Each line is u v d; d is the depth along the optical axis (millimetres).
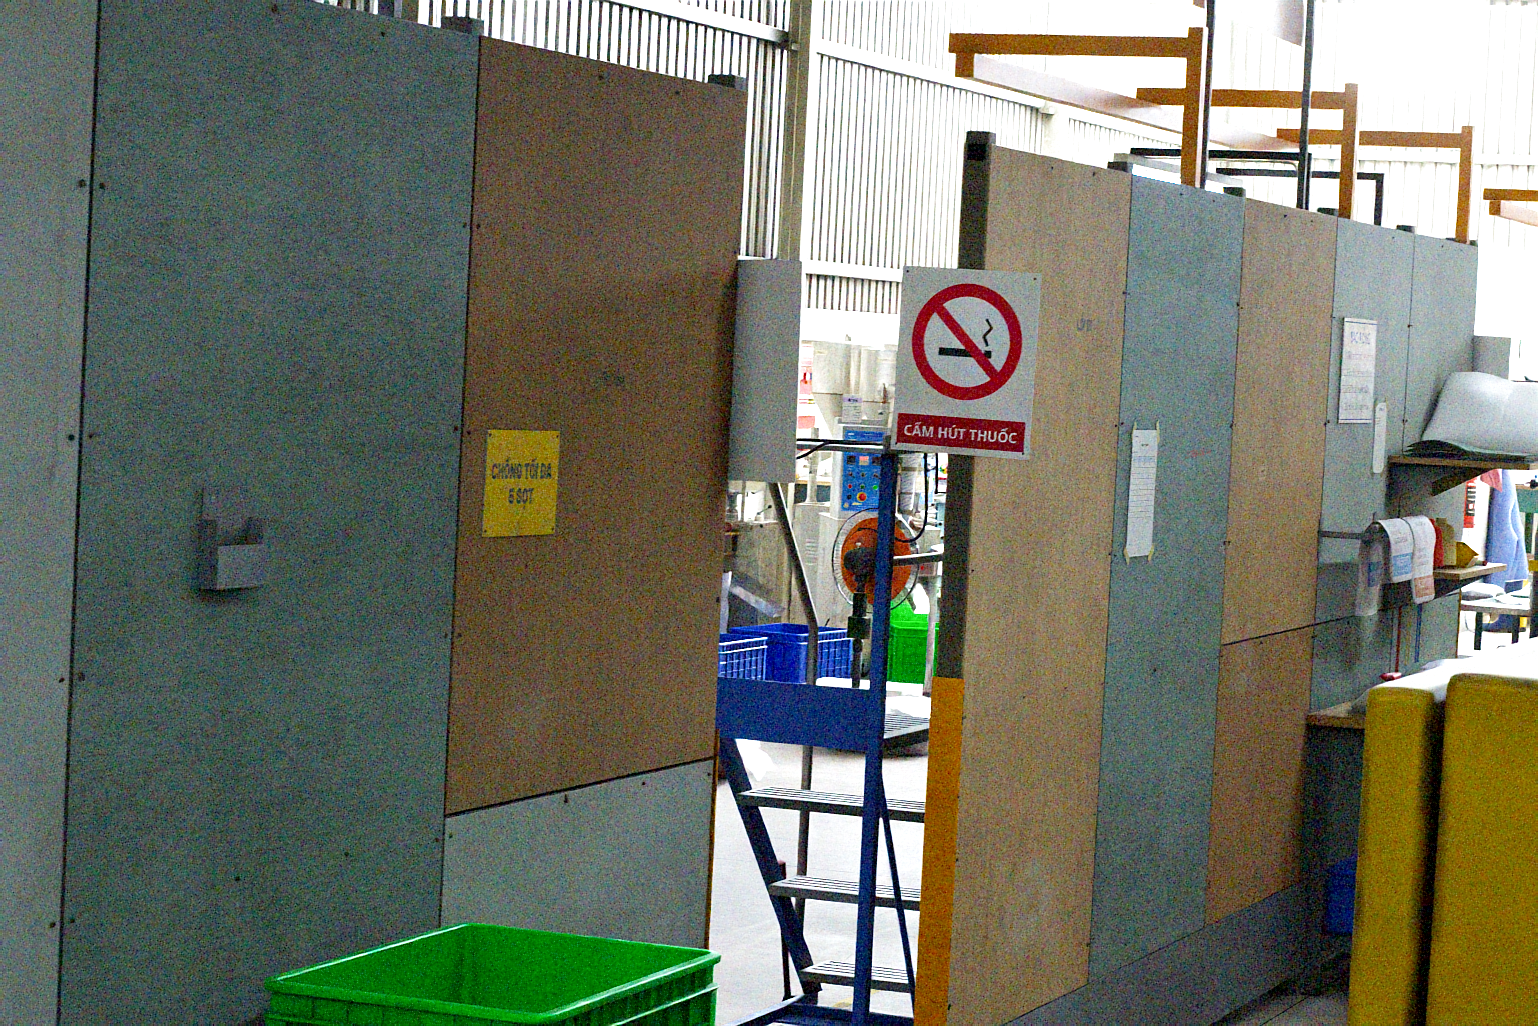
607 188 5824
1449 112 30293
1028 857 8074
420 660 5336
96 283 4477
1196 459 9128
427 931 5280
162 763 4693
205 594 4764
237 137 4763
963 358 7560
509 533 5576
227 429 4788
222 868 4850
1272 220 9664
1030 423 7509
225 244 4753
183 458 4692
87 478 4487
